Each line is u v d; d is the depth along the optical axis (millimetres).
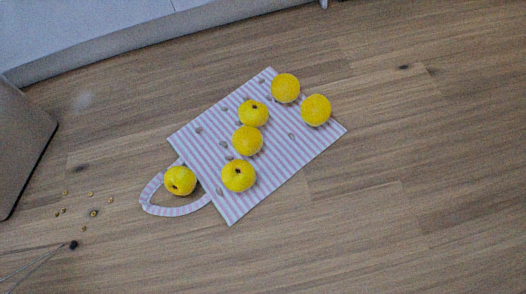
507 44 961
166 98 1073
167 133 994
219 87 1059
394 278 680
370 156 841
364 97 942
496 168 762
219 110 998
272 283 718
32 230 891
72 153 1019
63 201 927
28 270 825
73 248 835
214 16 1187
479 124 834
